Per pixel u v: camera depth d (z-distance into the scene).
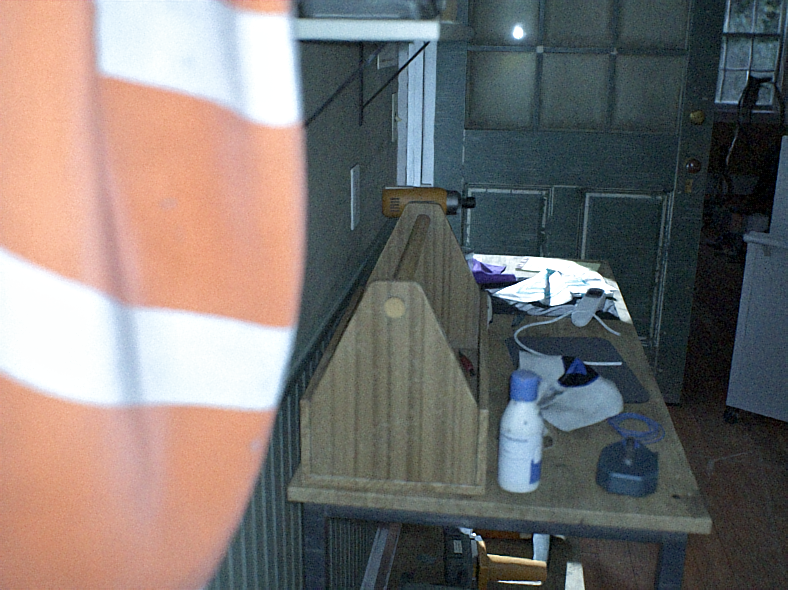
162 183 0.456
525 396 1.037
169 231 0.463
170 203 0.460
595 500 1.052
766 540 2.484
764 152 7.969
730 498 2.712
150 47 0.436
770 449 3.041
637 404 1.330
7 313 0.374
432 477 1.061
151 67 0.439
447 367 1.017
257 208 0.445
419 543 2.204
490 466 1.132
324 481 1.076
